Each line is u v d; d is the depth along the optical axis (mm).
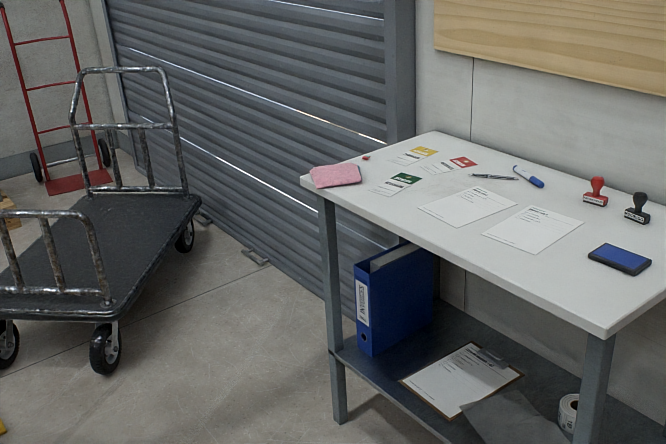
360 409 2455
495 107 2029
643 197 1577
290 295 3152
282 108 2892
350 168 1956
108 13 4206
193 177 3922
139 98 4224
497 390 2033
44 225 2489
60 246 3086
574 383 2045
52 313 2619
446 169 1954
